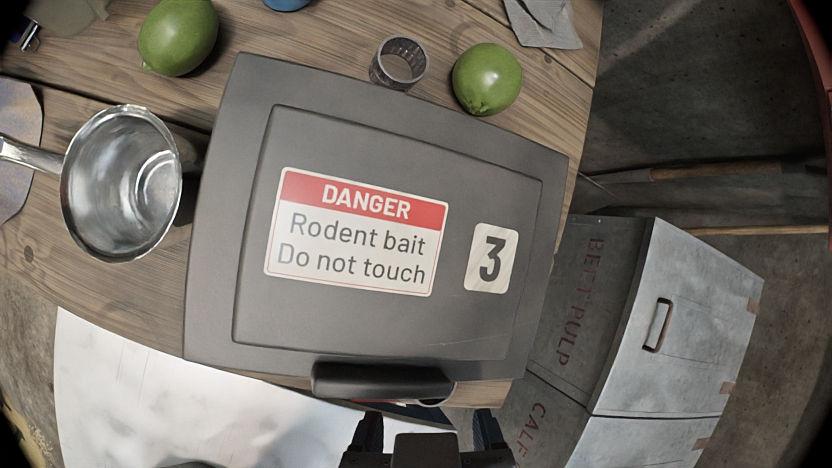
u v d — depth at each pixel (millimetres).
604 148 896
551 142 340
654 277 583
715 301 606
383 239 186
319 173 171
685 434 602
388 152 184
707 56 367
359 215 180
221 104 156
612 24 427
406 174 189
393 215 187
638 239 633
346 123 174
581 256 777
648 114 628
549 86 335
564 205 353
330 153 172
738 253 803
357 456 152
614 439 575
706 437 614
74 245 182
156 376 267
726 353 615
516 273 222
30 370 623
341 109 181
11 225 144
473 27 296
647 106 601
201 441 285
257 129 165
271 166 162
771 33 217
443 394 194
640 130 709
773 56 252
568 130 349
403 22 271
